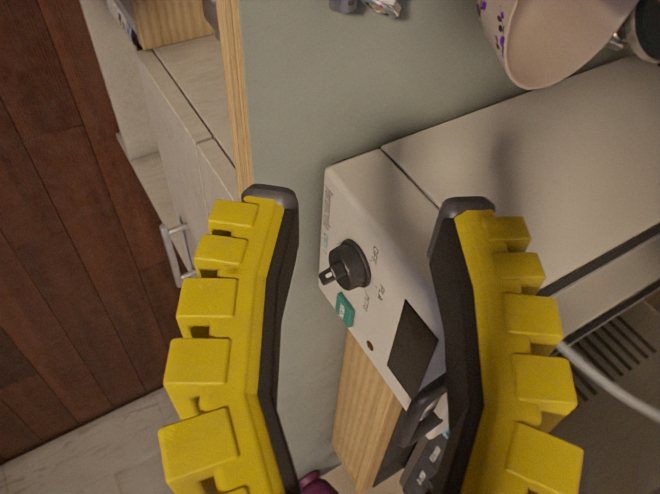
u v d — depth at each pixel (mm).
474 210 127
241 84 249
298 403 550
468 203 127
